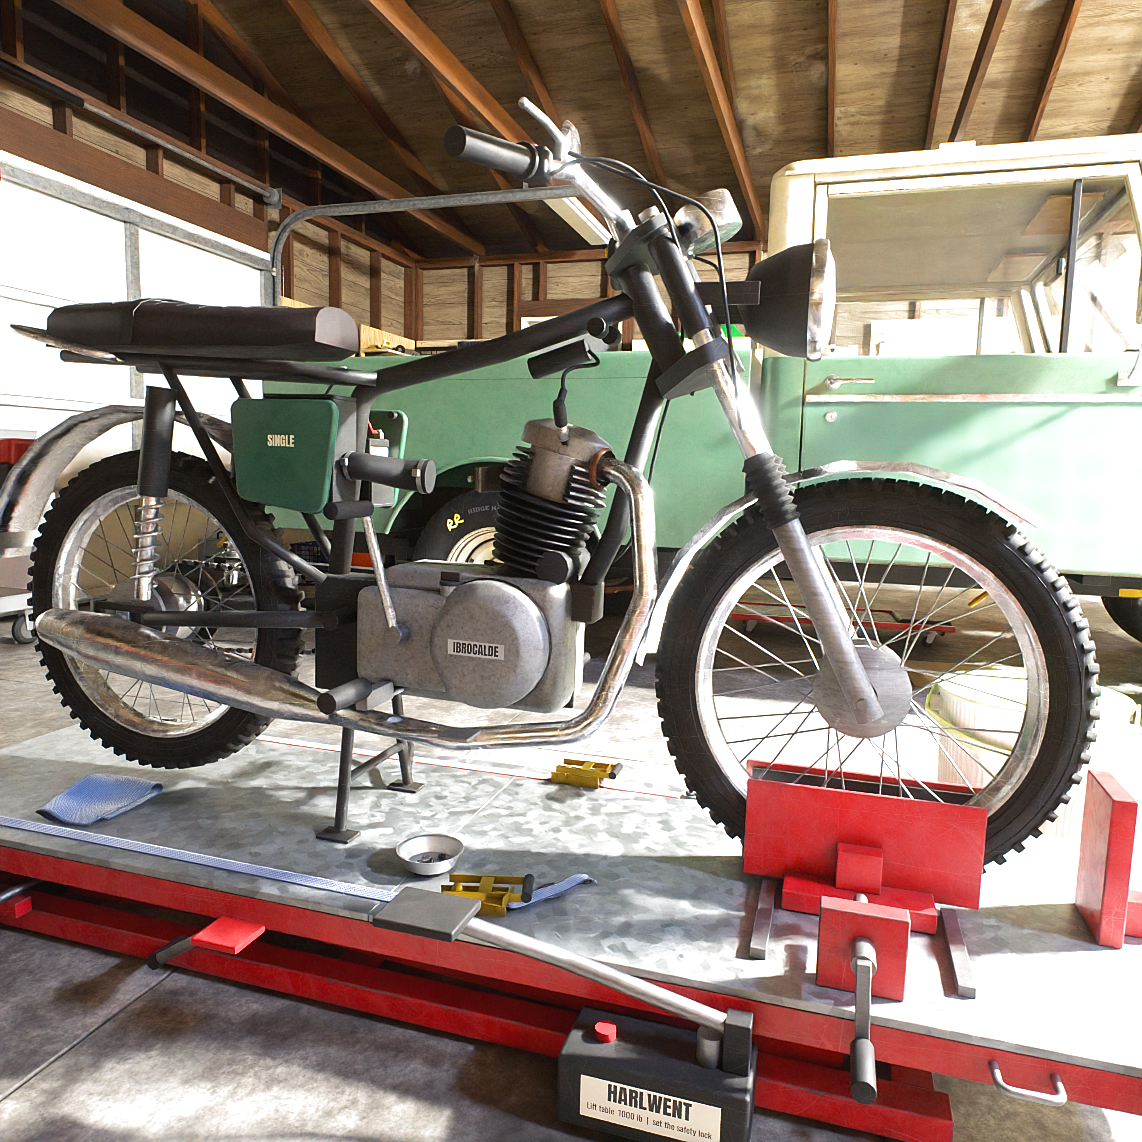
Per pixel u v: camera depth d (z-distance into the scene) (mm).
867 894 1172
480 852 1340
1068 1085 902
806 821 1220
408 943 1135
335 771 1678
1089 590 2904
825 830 1214
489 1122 1009
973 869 1158
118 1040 1135
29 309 4078
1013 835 1149
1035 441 2491
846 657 1131
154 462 1398
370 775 1661
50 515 1609
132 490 1557
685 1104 940
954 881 1168
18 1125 985
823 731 2584
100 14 3624
